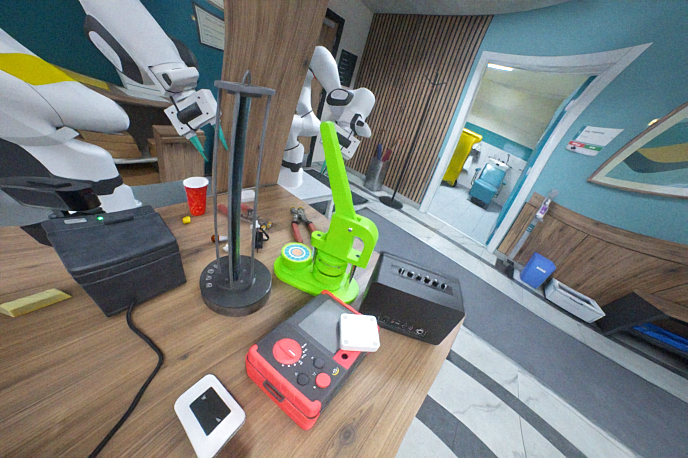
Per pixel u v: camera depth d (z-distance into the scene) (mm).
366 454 288
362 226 458
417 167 3012
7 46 518
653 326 1838
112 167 644
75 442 252
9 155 1094
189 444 256
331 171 432
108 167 632
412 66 2612
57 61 1283
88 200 412
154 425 262
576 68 1743
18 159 1108
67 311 345
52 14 1241
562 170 1964
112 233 346
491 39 2014
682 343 1725
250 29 512
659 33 1576
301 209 830
